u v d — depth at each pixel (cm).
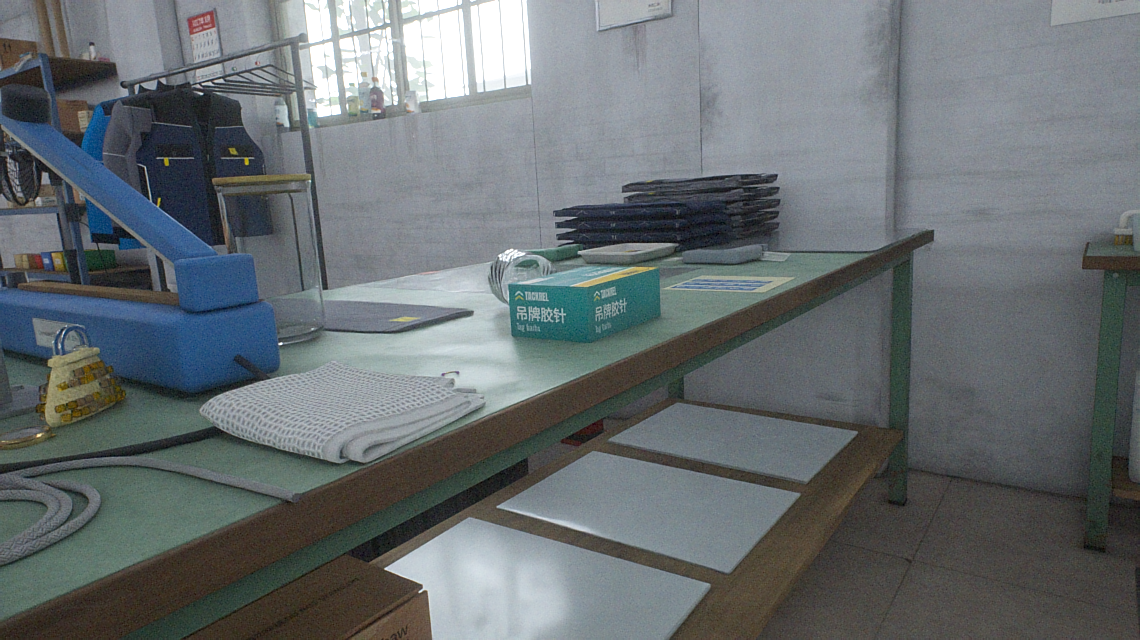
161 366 63.3
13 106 78.5
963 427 213.0
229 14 386.6
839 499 156.2
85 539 37.3
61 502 41.0
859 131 203.8
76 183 73.7
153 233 66.3
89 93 494.6
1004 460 208.4
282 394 54.2
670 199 201.0
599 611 118.2
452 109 307.1
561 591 124.6
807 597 159.2
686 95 244.6
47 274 472.8
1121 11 176.3
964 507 197.2
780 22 211.0
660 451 187.8
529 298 79.9
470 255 316.2
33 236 596.1
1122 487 168.8
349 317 98.6
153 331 63.0
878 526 189.1
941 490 208.1
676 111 247.7
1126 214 174.7
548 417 59.1
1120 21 176.9
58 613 31.6
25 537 36.7
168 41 413.0
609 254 148.9
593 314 76.9
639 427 206.2
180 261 61.5
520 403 56.5
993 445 209.3
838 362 218.7
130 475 45.8
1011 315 200.9
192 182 337.1
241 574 38.3
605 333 79.2
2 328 84.7
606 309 79.1
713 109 227.4
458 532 148.2
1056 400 198.4
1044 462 202.7
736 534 142.5
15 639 30.4
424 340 82.6
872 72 199.2
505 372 66.2
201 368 62.0
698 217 172.1
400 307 104.9
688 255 142.6
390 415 49.6
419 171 325.2
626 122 259.7
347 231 362.3
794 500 156.4
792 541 139.4
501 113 292.1
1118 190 182.7
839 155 208.0
